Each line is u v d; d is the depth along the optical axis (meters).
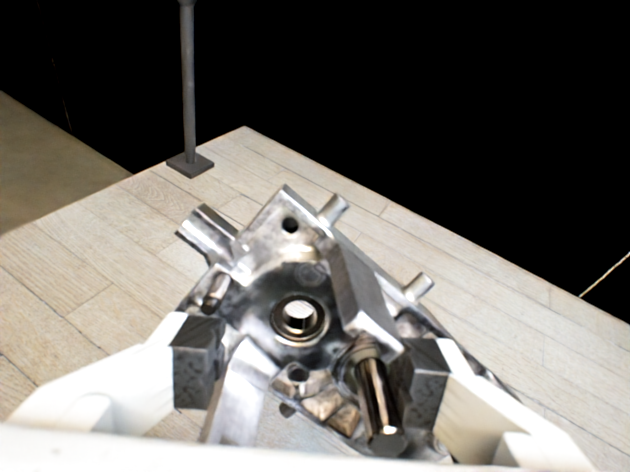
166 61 1.385
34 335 0.362
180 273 0.461
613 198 0.863
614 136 0.799
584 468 0.059
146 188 0.564
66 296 0.401
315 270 0.099
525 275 0.622
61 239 0.456
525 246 1.040
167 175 0.599
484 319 0.523
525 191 0.961
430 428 0.087
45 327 0.371
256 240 0.103
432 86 0.944
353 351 0.108
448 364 0.085
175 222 0.524
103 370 0.068
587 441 0.416
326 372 0.116
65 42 1.651
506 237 1.056
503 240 1.065
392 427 0.083
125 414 0.072
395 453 0.085
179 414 0.341
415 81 0.959
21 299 0.386
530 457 0.060
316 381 0.117
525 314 0.550
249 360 0.105
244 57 1.195
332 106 1.124
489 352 0.481
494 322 0.523
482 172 0.994
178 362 0.080
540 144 0.885
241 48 1.182
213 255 0.103
